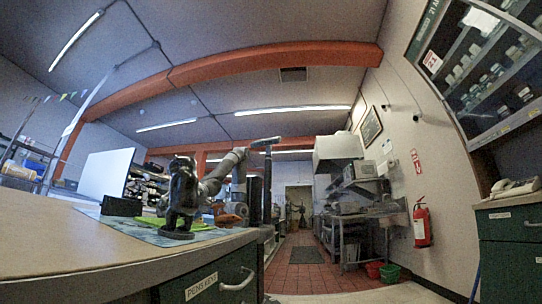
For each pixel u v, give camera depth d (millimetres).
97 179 1553
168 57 1756
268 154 1100
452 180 772
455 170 747
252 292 385
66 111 1921
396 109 1510
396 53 1230
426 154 1085
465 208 618
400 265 1221
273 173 6092
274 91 2669
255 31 1558
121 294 63
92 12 725
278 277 1612
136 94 2044
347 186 2323
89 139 2651
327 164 3874
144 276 94
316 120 3532
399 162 1549
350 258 1670
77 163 2282
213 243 244
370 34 1452
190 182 275
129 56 1542
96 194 1435
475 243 469
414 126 1231
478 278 296
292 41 1708
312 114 3316
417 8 686
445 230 761
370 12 1164
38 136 1296
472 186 586
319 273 1678
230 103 2956
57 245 52
